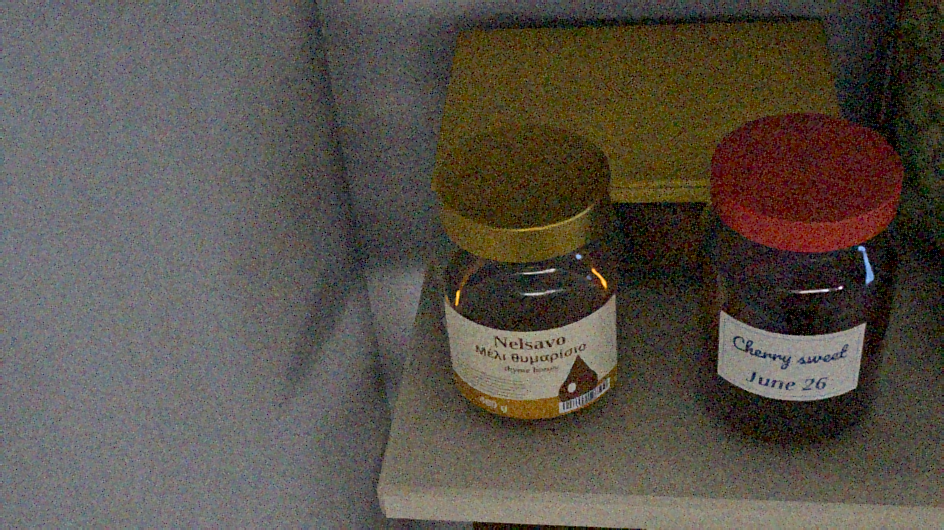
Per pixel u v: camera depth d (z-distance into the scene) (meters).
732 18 0.683
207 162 0.548
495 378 0.555
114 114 0.457
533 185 0.525
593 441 0.569
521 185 0.526
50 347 0.414
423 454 0.572
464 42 0.680
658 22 0.690
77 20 0.428
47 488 0.413
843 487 0.540
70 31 0.424
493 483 0.557
